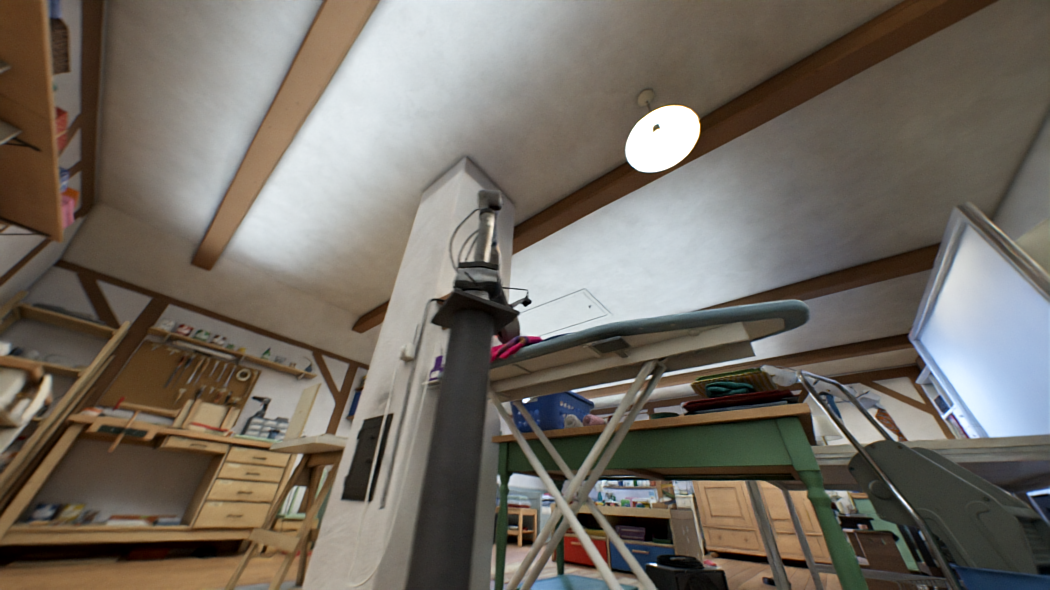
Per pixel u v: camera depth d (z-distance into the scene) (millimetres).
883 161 2079
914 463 974
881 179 2187
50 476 2371
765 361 4687
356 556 1089
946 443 1287
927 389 3411
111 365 2808
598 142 2067
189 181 2495
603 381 1016
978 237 1569
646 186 2327
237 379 3424
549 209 2509
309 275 3487
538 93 1840
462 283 805
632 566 769
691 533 3245
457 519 524
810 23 1524
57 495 2416
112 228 2830
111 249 2888
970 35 1531
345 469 1388
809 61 1611
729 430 931
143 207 2754
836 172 2161
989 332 1772
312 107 1863
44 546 2307
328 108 1971
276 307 3724
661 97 1826
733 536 4571
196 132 2148
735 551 4481
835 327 3855
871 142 1980
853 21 1510
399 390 1389
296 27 1636
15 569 1974
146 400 2886
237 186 2340
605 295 3527
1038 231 1604
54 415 2323
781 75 1680
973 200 2290
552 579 1315
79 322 2561
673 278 3214
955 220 1603
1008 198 2229
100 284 2905
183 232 2999
